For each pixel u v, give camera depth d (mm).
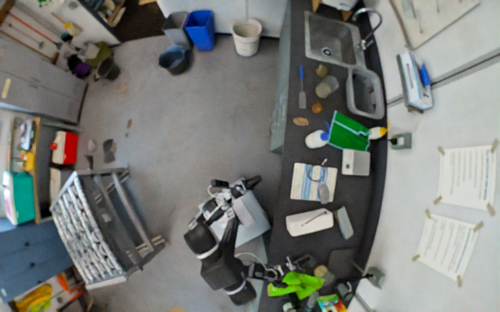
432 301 255
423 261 399
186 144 1790
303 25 906
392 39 653
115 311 1722
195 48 1818
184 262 1757
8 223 567
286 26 1225
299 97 873
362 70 786
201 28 1380
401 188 658
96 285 970
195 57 1815
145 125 1795
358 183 882
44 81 974
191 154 1787
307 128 889
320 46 1075
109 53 1716
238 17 1497
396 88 705
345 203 879
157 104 1801
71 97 1520
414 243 488
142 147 1789
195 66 1812
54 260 1164
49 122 1148
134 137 1792
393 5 526
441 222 369
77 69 1547
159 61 1590
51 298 953
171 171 1783
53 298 997
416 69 449
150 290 1743
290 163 885
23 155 837
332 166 884
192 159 1786
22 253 629
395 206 679
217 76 1808
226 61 1812
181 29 1388
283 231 876
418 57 451
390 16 602
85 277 1021
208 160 1786
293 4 912
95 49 1544
